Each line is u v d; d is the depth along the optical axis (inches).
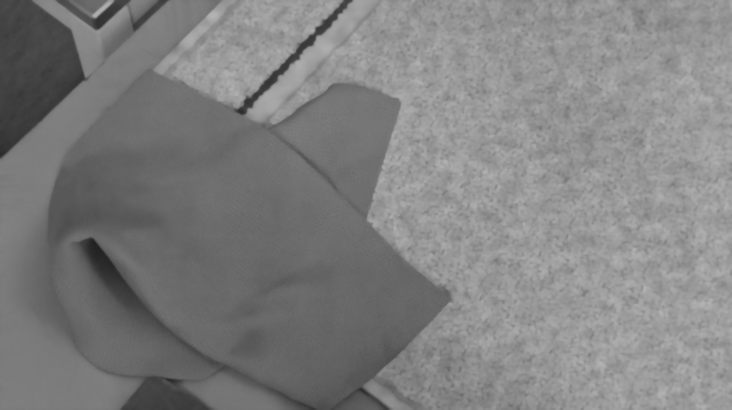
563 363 35.28
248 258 36.28
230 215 36.75
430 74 38.58
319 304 35.78
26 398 35.14
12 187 37.45
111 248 34.61
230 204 36.85
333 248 36.40
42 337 35.78
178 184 36.97
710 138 37.77
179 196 36.76
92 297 35.10
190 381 35.30
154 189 36.70
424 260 36.40
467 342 35.51
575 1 39.50
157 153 37.49
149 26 39.41
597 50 38.86
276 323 35.49
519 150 37.65
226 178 37.06
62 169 37.47
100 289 35.28
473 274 36.24
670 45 38.92
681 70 38.61
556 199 37.07
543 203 37.03
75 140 38.00
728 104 38.18
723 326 35.65
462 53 38.84
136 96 38.25
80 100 38.49
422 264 36.35
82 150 37.59
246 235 36.54
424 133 37.86
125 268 34.85
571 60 38.74
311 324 35.53
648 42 38.96
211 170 37.16
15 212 37.16
